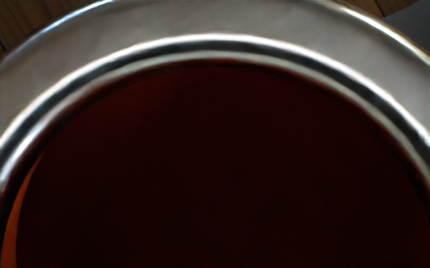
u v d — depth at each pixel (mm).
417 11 1071
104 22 114
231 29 113
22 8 1070
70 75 115
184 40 114
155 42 114
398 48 112
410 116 113
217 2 113
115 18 114
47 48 115
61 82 115
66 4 1071
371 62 113
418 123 113
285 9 113
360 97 114
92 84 116
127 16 114
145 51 114
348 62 113
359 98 114
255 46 114
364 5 1081
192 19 113
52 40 115
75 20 114
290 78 117
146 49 114
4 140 117
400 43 112
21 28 1073
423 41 1075
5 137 116
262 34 113
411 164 116
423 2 1070
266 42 113
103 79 116
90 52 114
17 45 116
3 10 1069
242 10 113
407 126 114
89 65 115
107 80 116
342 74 113
